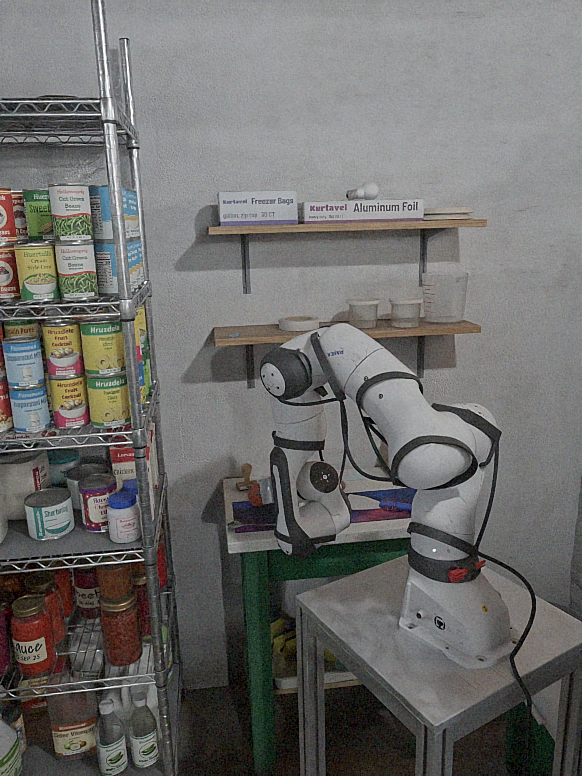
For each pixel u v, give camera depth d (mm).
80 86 1608
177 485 1914
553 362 1978
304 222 1602
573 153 1821
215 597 2028
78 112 1267
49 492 1503
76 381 1332
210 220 1733
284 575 1616
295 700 2042
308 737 1275
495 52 1721
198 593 2016
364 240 1803
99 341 1293
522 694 1011
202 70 1636
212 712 2001
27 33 1563
